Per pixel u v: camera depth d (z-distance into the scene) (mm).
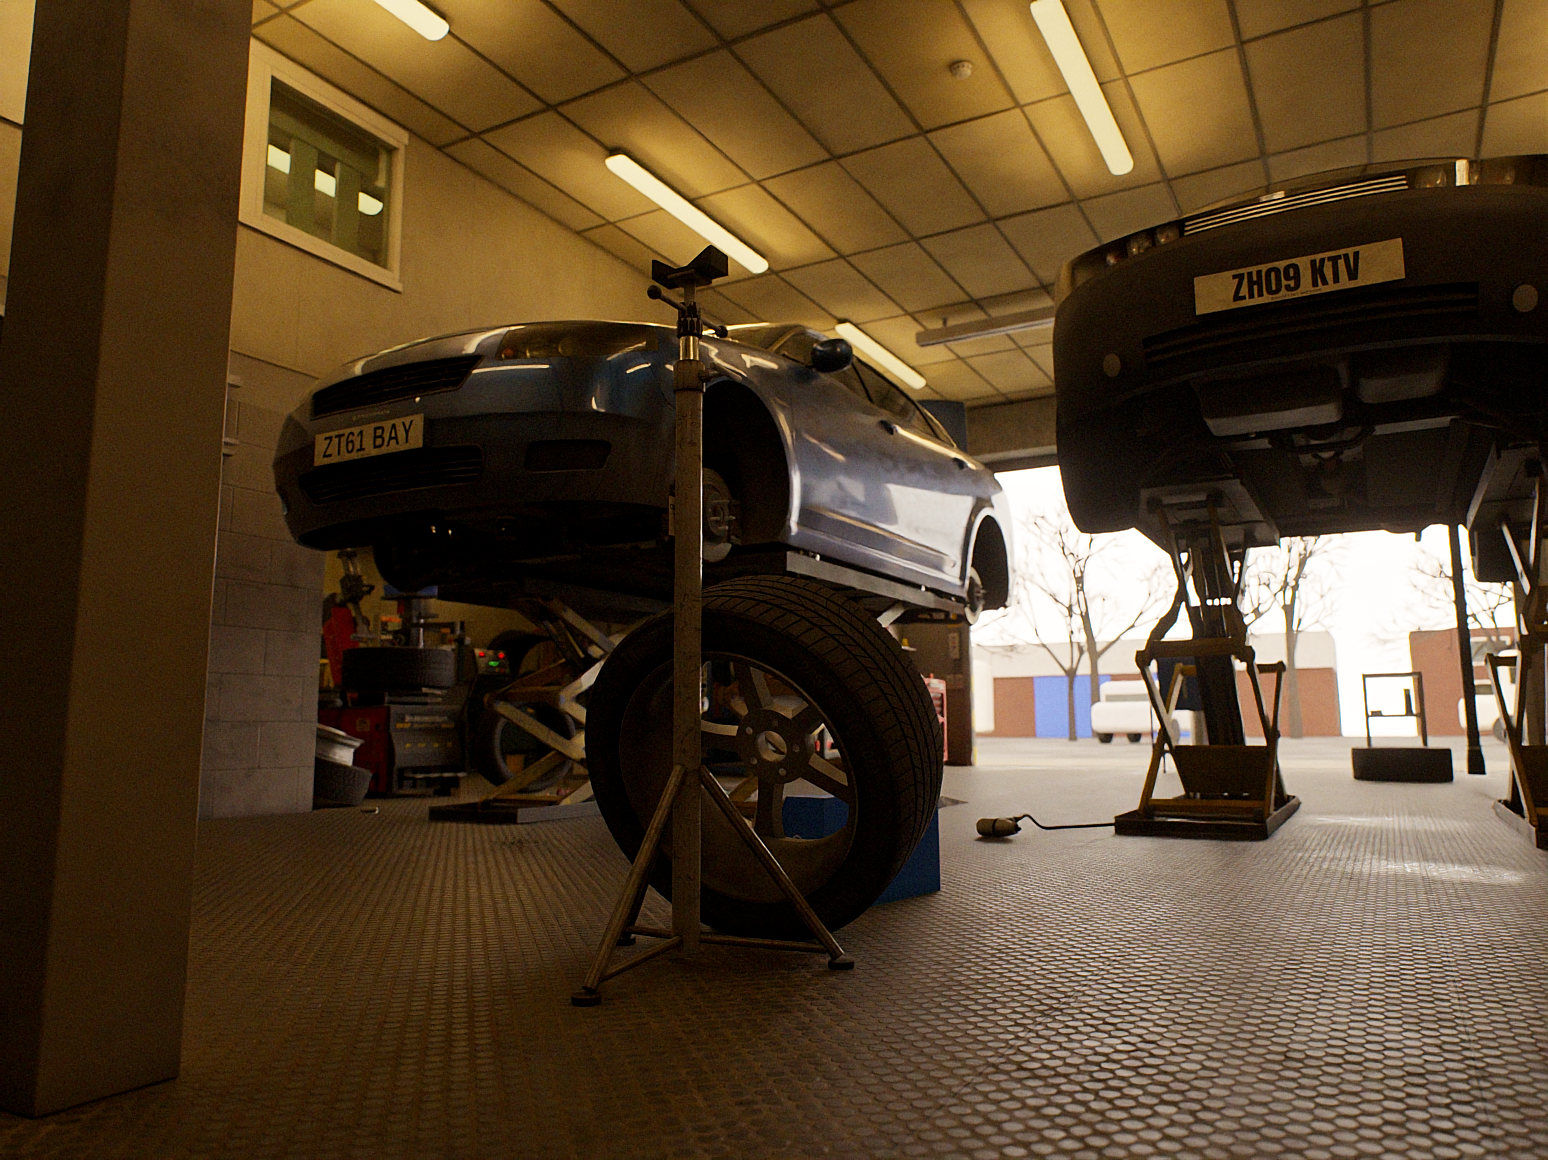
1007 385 11259
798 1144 1046
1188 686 9307
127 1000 1216
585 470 3511
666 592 5897
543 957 1921
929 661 12309
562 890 2733
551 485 3524
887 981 1722
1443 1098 1165
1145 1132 1072
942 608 5742
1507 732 4355
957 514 6076
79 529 1216
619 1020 1499
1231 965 1824
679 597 1890
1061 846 3689
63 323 1286
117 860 1218
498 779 7011
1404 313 2920
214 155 1387
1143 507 4829
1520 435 3425
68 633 1202
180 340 1328
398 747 6604
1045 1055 1327
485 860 3384
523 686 5479
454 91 6040
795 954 1934
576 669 5611
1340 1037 1396
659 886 2127
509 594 5319
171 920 1266
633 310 8309
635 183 6839
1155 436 3922
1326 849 3550
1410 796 6236
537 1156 1020
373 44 5621
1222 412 3542
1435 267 2888
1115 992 1642
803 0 5311
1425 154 6766
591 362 3545
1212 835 4015
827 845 2092
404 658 6686
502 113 6260
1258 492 4863
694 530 1907
